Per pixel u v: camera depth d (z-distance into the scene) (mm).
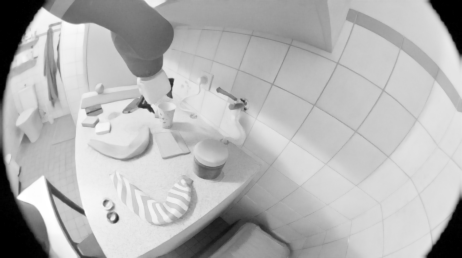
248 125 527
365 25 173
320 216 420
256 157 549
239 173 464
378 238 140
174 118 625
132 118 517
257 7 172
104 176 261
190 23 485
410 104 158
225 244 411
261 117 480
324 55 287
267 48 382
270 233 660
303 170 430
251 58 429
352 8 169
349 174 324
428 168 105
